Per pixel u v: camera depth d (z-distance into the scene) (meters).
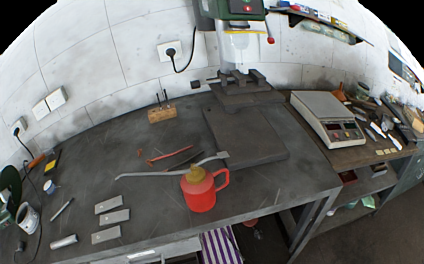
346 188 0.995
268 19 0.535
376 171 1.001
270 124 0.647
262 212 0.549
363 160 0.641
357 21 0.347
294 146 0.626
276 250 1.172
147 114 0.788
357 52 0.616
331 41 0.599
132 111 0.819
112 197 0.597
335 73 0.796
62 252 0.524
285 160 0.600
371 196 1.315
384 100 0.871
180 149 0.659
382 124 0.707
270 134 0.620
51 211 0.605
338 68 0.761
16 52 0.191
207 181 0.482
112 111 0.802
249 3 0.240
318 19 0.405
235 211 0.535
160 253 0.592
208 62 0.722
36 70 0.423
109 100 0.750
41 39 0.275
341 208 1.302
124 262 0.591
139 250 0.556
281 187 0.556
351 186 0.998
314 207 0.893
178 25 0.535
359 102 0.795
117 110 0.807
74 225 0.565
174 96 0.834
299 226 1.074
